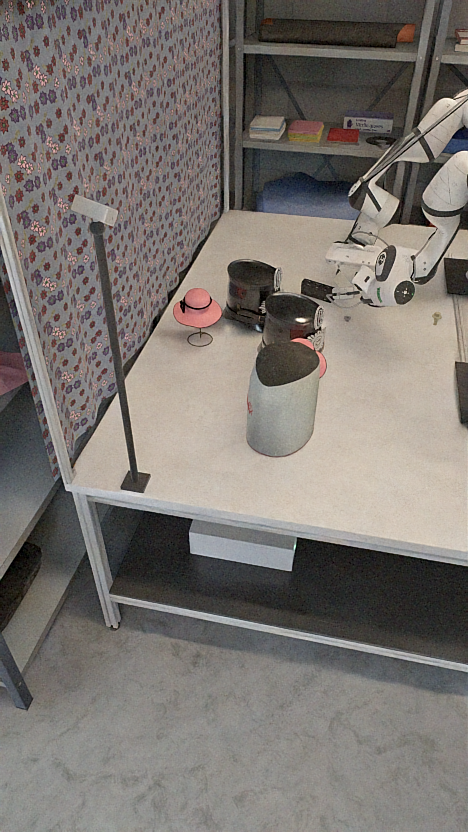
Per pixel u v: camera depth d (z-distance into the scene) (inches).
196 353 76.45
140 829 60.88
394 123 122.14
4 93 42.09
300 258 97.06
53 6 46.95
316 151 112.26
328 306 85.50
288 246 100.45
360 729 68.33
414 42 106.32
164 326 81.30
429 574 73.53
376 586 72.21
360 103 121.33
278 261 96.22
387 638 67.10
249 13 116.11
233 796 63.16
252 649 75.62
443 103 72.41
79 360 59.87
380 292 70.71
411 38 104.87
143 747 66.79
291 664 74.15
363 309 84.90
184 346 77.65
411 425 66.02
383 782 64.21
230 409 68.00
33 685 72.04
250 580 72.79
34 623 71.81
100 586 71.15
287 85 121.96
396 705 70.39
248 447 63.25
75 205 41.66
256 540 72.08
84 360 61.71
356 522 55.63
